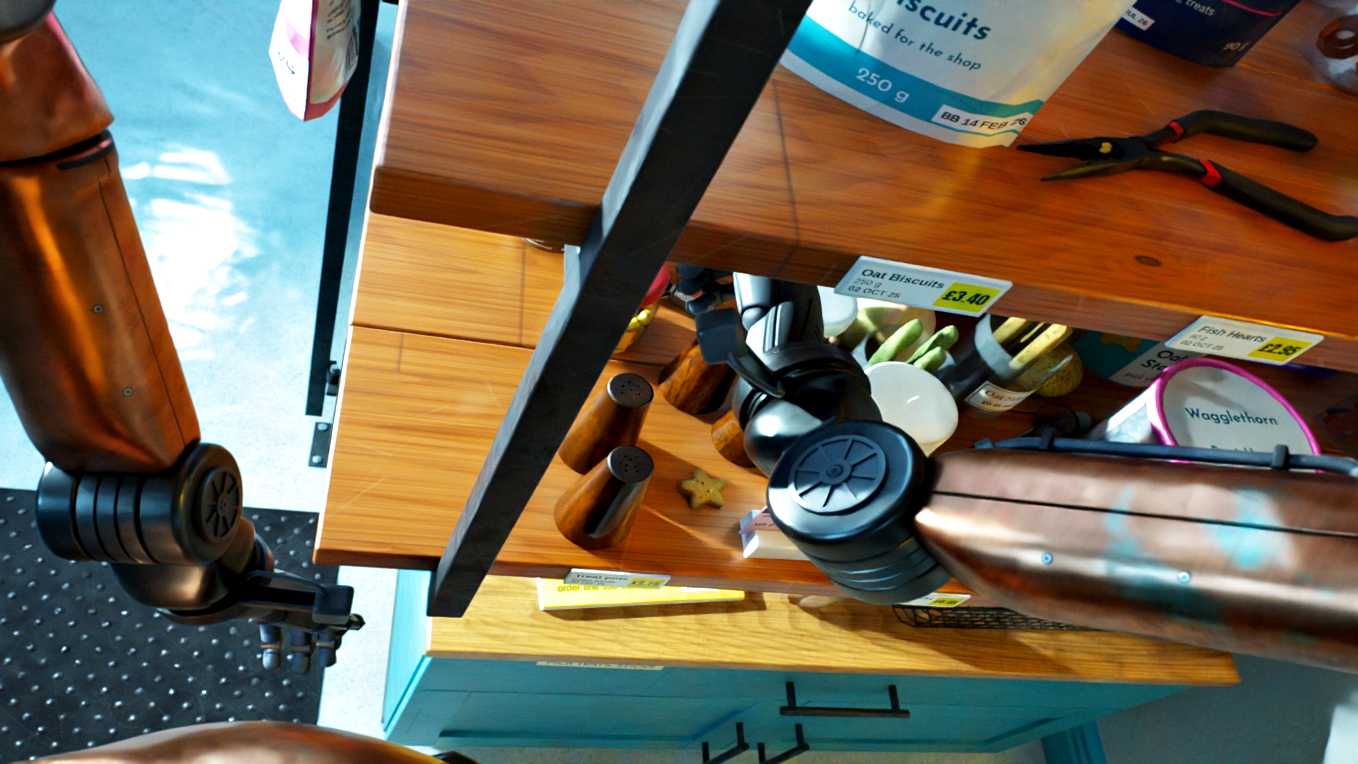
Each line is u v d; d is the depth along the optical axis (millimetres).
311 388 1582
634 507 712
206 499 506
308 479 1649
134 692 1401
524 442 510
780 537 775
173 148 1922
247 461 1634
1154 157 528
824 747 1565
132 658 1423
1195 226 523
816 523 420
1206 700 1526
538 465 533
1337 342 514
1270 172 578
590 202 397
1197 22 592
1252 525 346
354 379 761
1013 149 509
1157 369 998
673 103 319
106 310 436
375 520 706
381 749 507
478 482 585
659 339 875
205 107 1999
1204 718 1525
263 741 484
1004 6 427
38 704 1357
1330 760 1331
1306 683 1380
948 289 451
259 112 2035
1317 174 594
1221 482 361
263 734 491
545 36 443
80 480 495
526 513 746
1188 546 351
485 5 441
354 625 703
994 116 479
